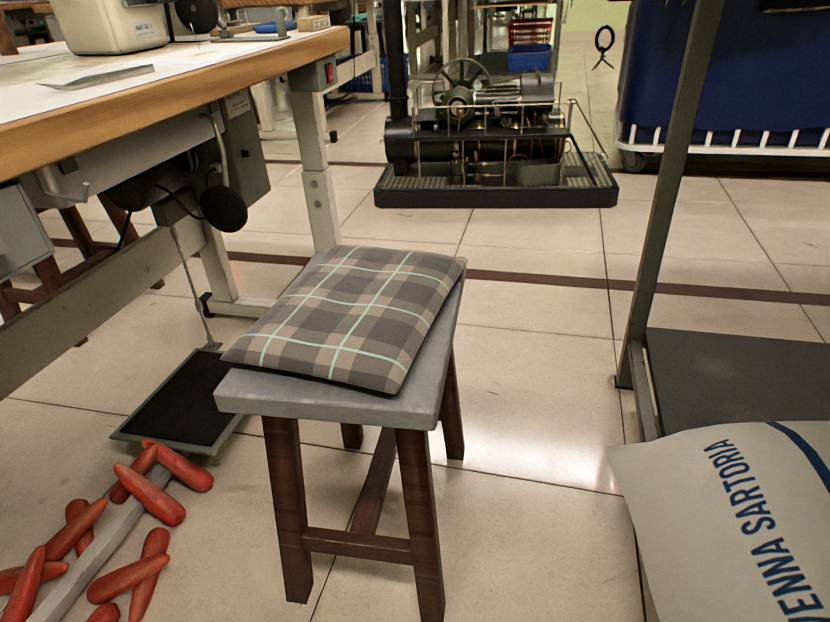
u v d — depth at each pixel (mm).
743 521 547
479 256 1805
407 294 687
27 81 636
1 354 902
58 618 813
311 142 1185
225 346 1439
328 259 789
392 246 1908
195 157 1087
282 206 2295
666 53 2025
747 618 494
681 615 556
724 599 518
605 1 5860
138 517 956
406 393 579
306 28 1007
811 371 1001
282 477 715
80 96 537
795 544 510
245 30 1065
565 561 876
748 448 601
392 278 721
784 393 955
